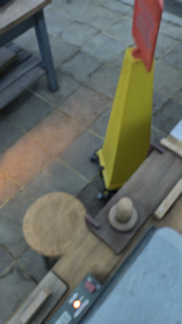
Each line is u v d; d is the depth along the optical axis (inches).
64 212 48.34
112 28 110.96
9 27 63.34
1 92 82.02
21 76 85.69
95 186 74.73
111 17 114.86
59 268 32.32
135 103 46.67
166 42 104.66
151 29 34.21
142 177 37.44
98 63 100.44
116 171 63.55
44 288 30.85
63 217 47.88
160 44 104.23
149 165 38.35
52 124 86.71
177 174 37.40
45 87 95.42
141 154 59.55
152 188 36.51
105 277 31.56
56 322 27.81
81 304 28.47
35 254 66.14
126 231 33.71
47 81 91.41
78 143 82.41
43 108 90.42
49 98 92.60
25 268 64.59
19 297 61.45
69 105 90.53
